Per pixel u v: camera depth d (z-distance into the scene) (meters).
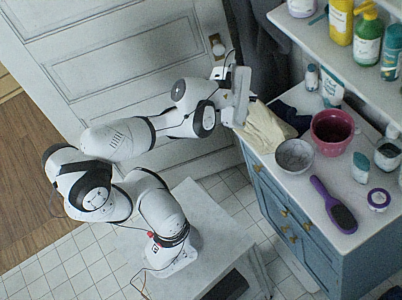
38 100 1.884
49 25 1.646
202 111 1.354
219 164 2.608
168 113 1.441
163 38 1.823
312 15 1.419
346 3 1.205
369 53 1.221
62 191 1.156
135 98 2.027
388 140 1.520
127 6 1.664
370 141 1.611
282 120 1.664
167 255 1.636
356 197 1.511
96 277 2.484
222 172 2.676
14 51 1.675
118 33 1.740
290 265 2.282
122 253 1.767
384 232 1.541
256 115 1.710
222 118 1.512
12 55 1.686
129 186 1.360
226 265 1.658
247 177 2.624
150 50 1.852
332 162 1.597
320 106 1.733
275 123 1.609
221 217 1.764
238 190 2.592
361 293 2.008
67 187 1.139
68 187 1.138
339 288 1.777
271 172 1.627
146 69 1.930
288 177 1.601
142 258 1.730
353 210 1.490
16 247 2.676
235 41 2.334
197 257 1.693
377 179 1.530
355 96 1.686
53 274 2.545
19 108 3.302
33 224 2.748
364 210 1.482
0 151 3.116
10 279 2.583
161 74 1.960
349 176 1.556
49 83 1.832
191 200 1.829
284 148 1.623
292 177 1.598
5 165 3.041
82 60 1.797
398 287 2.108
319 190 1.532
